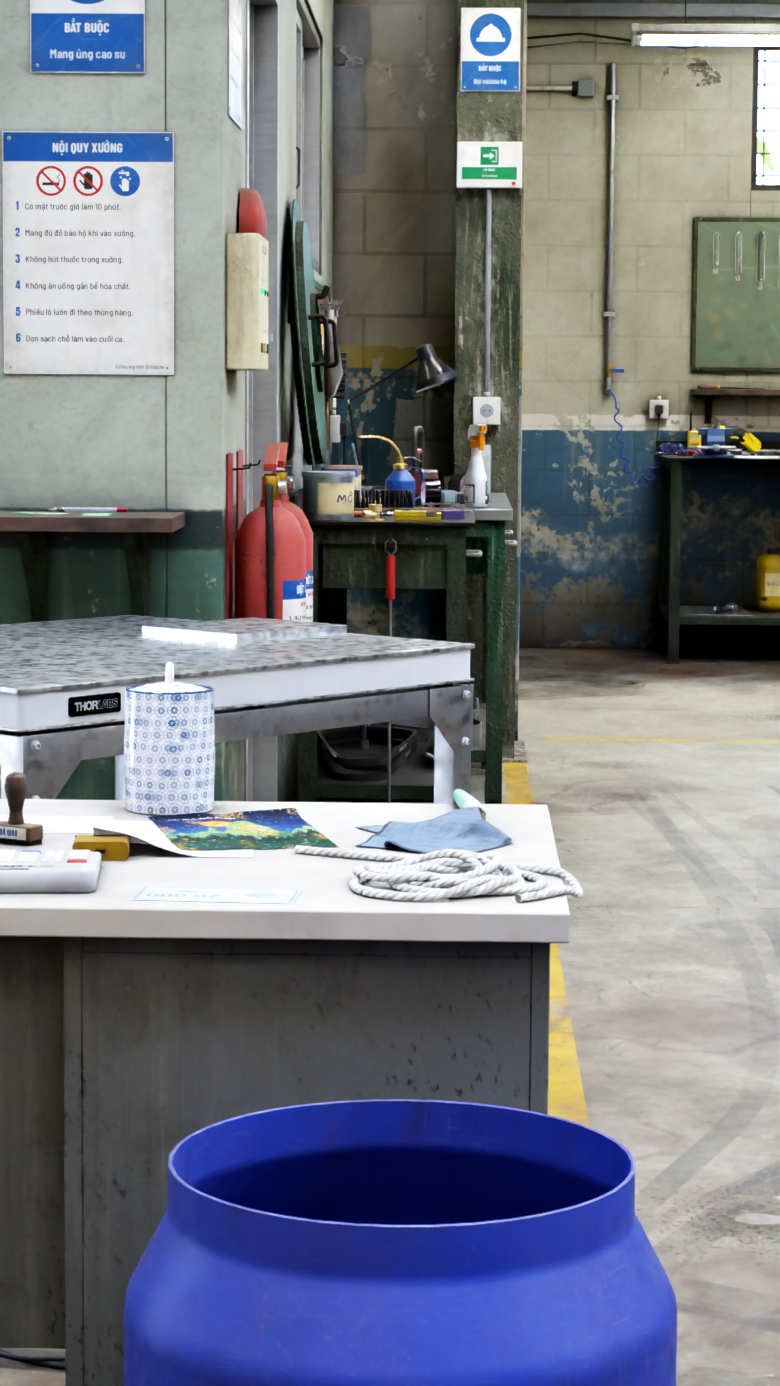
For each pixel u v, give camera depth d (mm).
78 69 4914
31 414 4984
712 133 12561
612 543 12769
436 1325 1867
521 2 8655
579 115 12568
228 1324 1902
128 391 4976
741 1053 5025
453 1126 2199
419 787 6657
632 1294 1955
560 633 12819
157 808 2792
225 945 2321
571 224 12621
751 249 12597
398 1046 2326
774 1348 3481
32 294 4958
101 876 2446
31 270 4954
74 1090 2337
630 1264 1970
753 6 12458
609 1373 1910
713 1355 3454
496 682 7596
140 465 4989
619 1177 2078
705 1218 4024
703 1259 3835
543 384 12700
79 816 2779
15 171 4936
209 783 2815
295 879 2438
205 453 4984
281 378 6607
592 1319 1913
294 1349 1872
